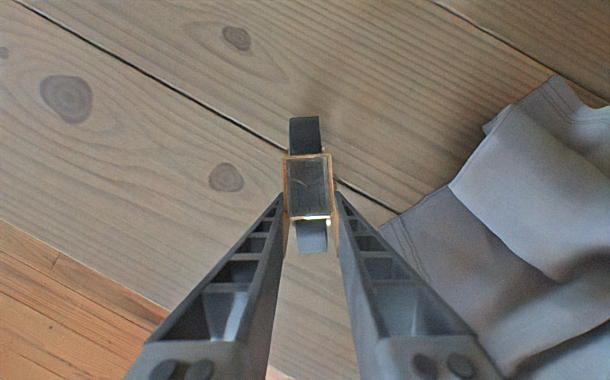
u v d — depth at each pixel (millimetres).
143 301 930
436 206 171
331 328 174
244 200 173
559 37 171
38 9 170
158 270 173
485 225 171
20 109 171
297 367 175
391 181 173
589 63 171
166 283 174
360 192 181
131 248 173
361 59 171
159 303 174
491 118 172
